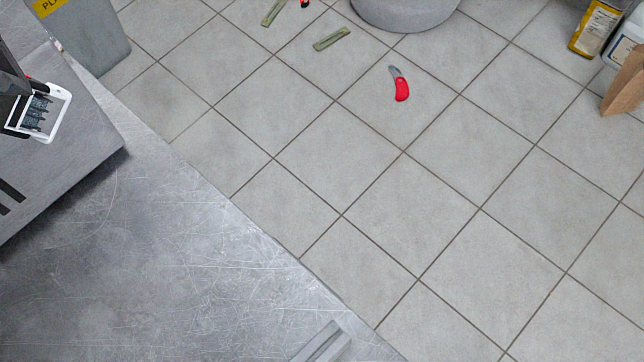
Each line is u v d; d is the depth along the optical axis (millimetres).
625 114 1774
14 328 641
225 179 1730
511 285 1542
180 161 732
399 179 1704
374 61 1912
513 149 1734
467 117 1794
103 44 1840
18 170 615
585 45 1834
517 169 1703
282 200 1689
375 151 1752
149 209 703
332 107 1834
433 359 1463
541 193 1663
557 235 1602
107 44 1853
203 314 639
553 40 1920
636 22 1694
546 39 1923
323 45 1941
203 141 1796
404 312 1521
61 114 410
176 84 1903
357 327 625
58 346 630
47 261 677
